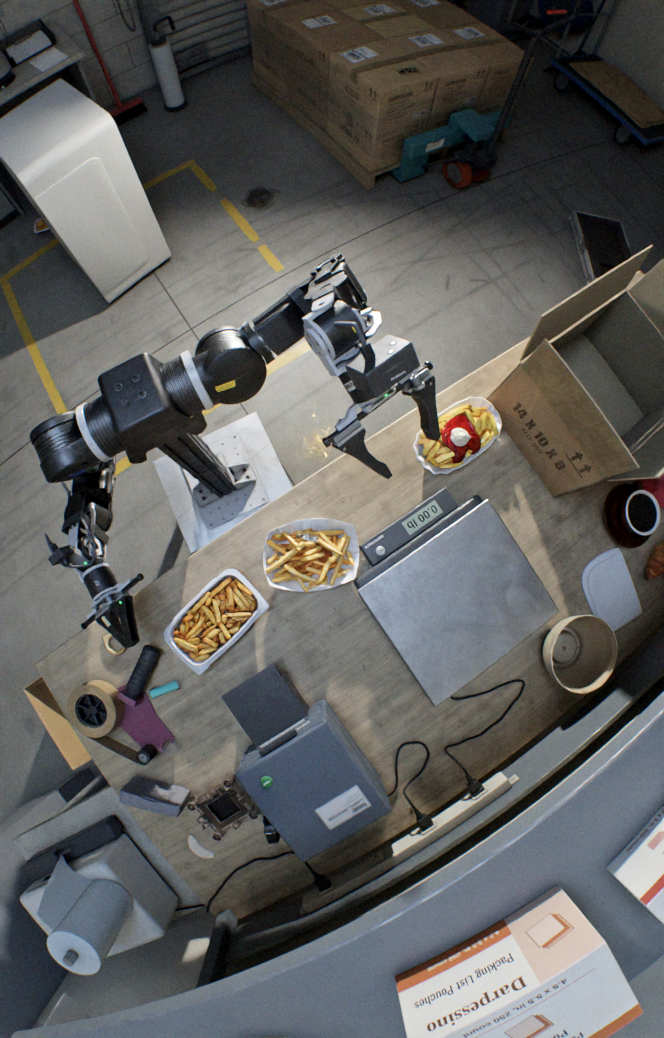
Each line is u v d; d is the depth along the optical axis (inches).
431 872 29.54
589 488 39.74
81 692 34.64
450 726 37.04
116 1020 11.71
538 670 37.73
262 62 77.06
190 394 27.43
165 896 35.86
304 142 83.97
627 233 83.72
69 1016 14.50
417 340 78.57
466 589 36.15
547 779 31.69
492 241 81.77
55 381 76.33
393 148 74.40
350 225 81.27
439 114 70.11
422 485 39.37
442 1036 8.80
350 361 19.95
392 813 36.02
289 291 27.72
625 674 34.61
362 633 37.82
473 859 13.22
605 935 12.42
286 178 82.51
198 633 35.98
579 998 8.94
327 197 82.04
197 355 27.26
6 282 78.76
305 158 83.34
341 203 81.92
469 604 36.02
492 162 73.66
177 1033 11.55
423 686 35.19
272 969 12.42
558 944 10.18
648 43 69.12
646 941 12.32
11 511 73.39
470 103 70.11
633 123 78.83
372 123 66.94
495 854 12.92
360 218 81.54
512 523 39.18
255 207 81.41
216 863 35.05
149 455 75.08
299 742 30.80
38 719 69.29
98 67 72.86
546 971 9.42
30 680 70.06
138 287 78.80
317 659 37.49
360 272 79.97
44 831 38.29
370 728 36.90
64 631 71.29
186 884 38.20
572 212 80.67
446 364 78.17
